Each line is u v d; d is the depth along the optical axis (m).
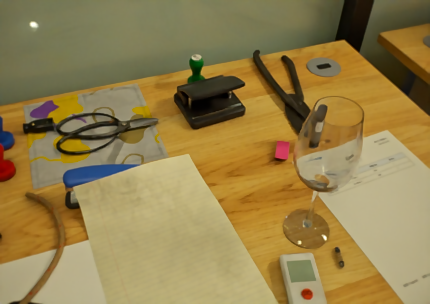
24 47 0.839
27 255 0.615
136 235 0.640
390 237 0.644
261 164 0.749
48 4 0.812
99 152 0.764
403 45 1.039
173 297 0.571
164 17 0.910
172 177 0.693
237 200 0.692
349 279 0.595
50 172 0.729
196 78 0.890
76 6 0.821
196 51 0.994
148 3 0.878
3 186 0.706
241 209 0.679
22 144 0.778
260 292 0.578
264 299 0.571
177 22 0.929
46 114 0.837
